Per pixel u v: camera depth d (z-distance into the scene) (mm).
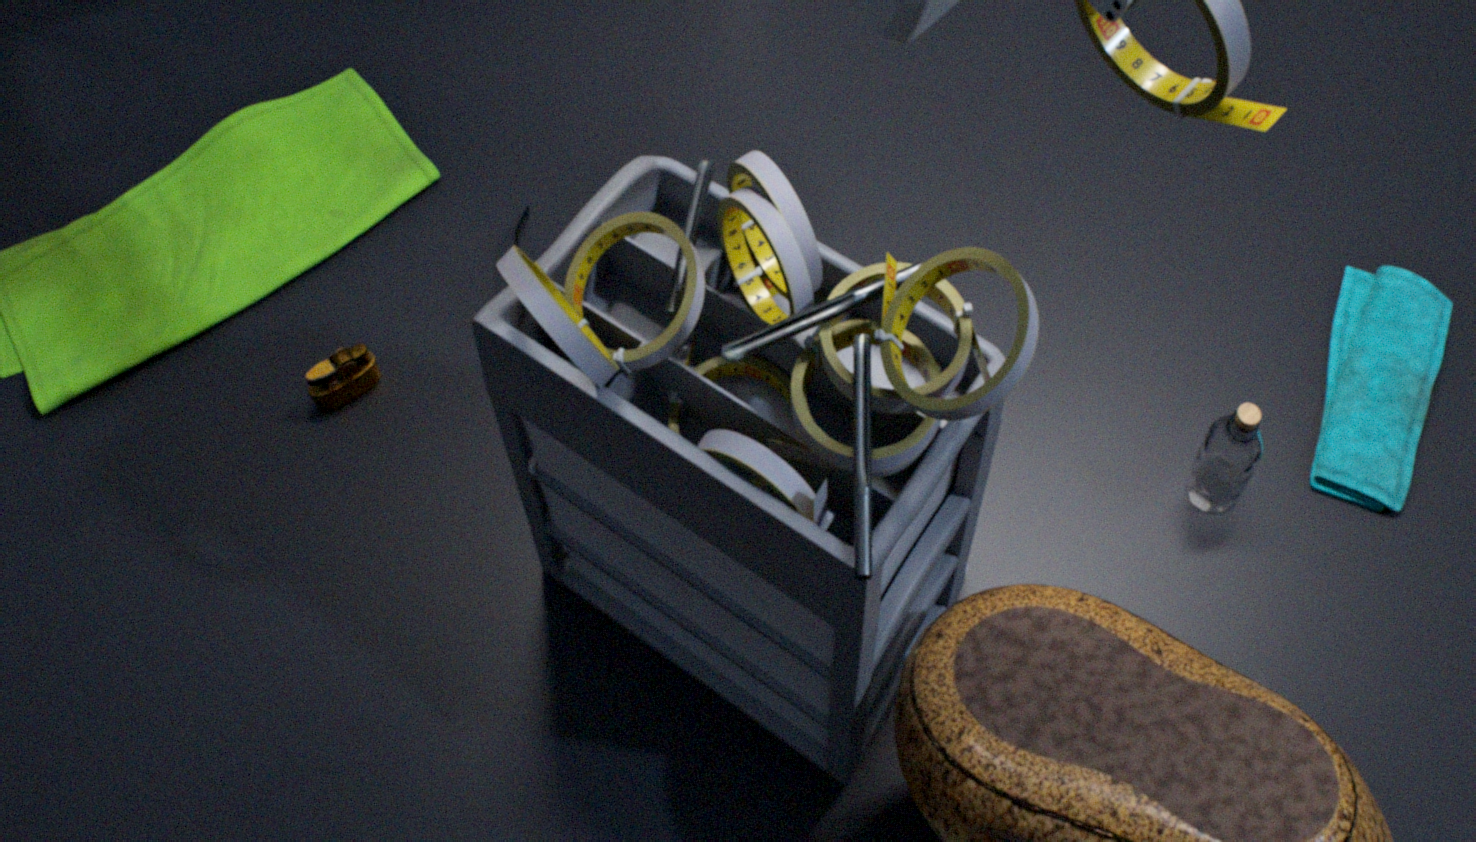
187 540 1090
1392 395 1081
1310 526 1056
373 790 999
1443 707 992
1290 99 1229
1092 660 827
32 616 1067
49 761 1017
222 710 1029
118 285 1191
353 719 1022
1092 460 1087
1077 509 1069
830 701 883
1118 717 798
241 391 1145
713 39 1286
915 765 826
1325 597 1031
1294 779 758
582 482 893
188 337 1161
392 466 1110
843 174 1214
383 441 1120
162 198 1217
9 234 1225
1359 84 1233
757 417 799
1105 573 1046
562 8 1309
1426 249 1157
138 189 1222
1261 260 1158
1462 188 1182
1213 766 770
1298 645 1016
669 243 910
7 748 1023
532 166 1232
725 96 1257
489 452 1112
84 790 1007
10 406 1149
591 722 1013
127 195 1221
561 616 1049
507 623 1049
